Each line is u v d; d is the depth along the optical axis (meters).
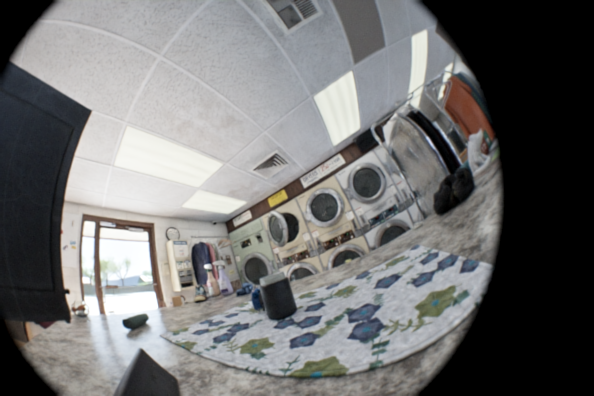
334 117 1.570
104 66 0.554
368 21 0.447
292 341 0.180
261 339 0.222
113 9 0.248
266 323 0.299
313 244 2.352
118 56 0.551
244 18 0.583
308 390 0.065
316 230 2.368
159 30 0.524
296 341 0.175
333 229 2.184
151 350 0.209
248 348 0.197
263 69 0.960
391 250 0.374
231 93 1.104
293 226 3.371
